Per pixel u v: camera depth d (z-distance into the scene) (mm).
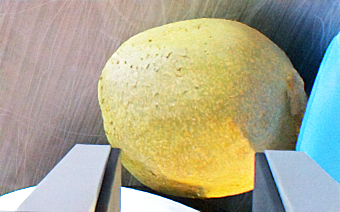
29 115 248
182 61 177
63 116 242
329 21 195
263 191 124
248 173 177
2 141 257
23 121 250
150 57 184
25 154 254
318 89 160
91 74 233
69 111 241
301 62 202
